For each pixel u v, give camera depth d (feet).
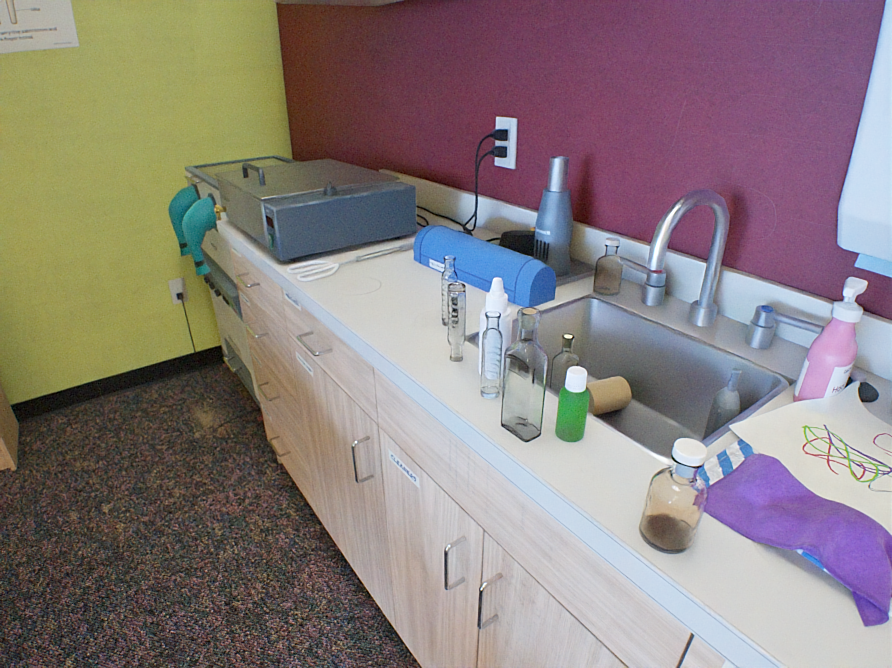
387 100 5.345
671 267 3.134
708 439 1.959
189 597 4.684
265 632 4.391
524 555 2.171
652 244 2.342
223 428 7.005
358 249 4.065
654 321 2.877
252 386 6.902
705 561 1.464
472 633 2.844
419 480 2.848
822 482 1.702
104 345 7.399
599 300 3.144
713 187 2.851
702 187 2.905
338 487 4.223
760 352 2.550
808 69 2.276
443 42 4.376
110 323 7.339
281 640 4.327
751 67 2.488
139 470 6.242
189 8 6.407
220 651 4.219
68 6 5.653
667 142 3.002
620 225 3.451
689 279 3.055
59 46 5.765
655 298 3.040
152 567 4.973
